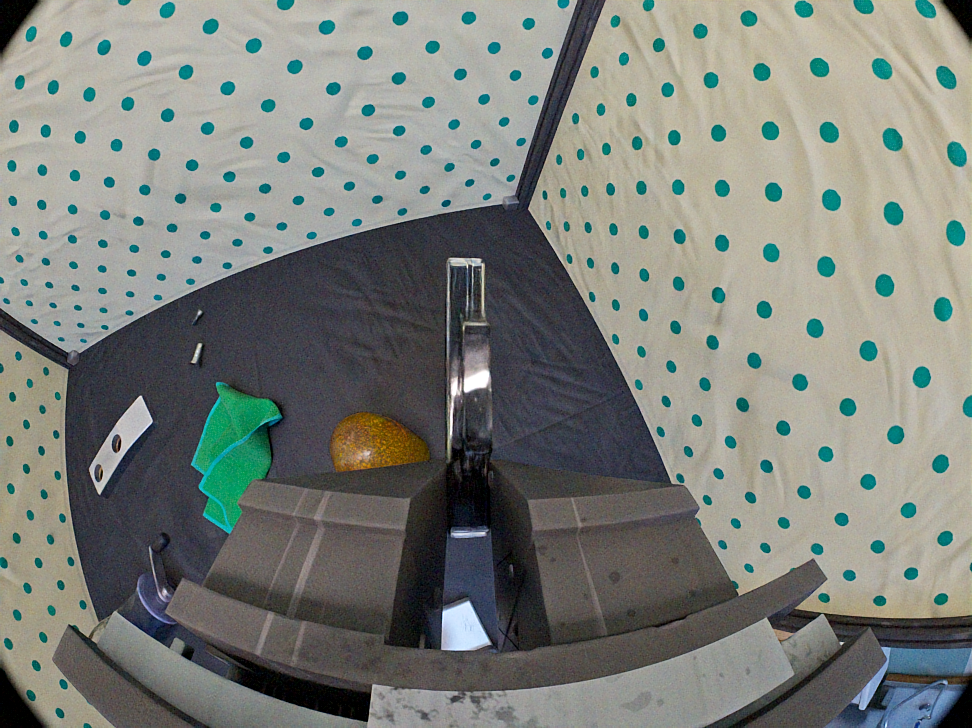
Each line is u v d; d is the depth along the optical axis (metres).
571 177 0.356
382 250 0.402
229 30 0.111
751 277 0.197
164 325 0.306
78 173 0.103
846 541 0.133
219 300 0.335
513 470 0.081
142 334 0.293
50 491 0.141
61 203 0.105
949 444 0.056
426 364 0.356
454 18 0.188
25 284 0.108
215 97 0.156
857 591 0.111
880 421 0.112
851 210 0.104
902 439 0.094
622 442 0.361
